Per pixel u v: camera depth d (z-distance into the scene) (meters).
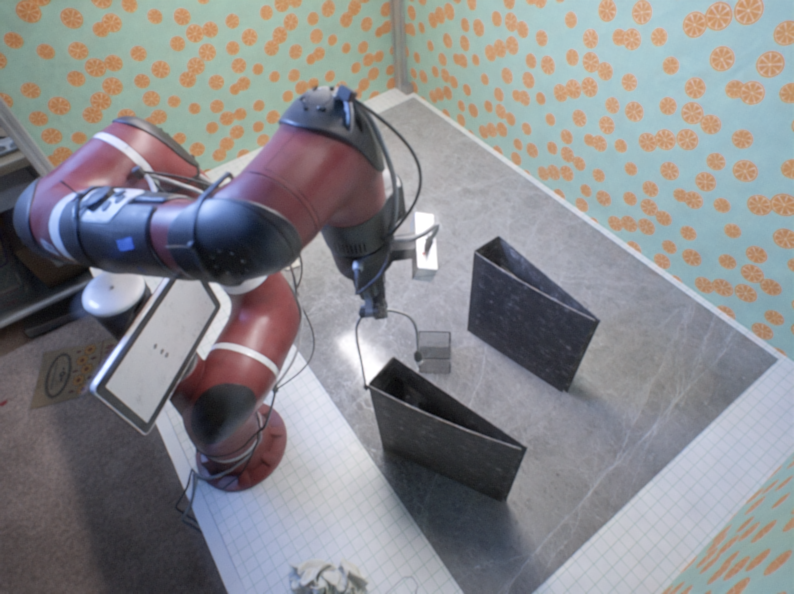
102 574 1.740
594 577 0.983
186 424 0.928
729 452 1.115
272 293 0.947
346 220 0.520
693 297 1.371
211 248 0.409
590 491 1.077
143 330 0.743
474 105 1.771
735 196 1.151
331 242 0.561
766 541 0.706
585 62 1.304
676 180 1.255
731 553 0.800
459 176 1.721
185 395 0.885
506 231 1.553
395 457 1.143
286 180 0.414
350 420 1.203
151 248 0.449
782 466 1.065
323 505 1.091
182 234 0.416
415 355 0.828
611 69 1.252
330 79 1.877
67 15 1.299
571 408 1.193
